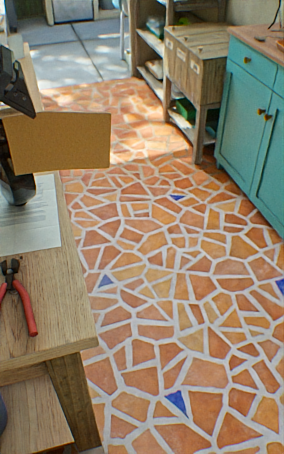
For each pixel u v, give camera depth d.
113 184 2.555
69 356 0.753
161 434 1.396
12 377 0.785
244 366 1.582
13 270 0.809
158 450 1.356
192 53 2.352
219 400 1.481
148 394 1.509
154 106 3.396
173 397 1.496
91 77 3.935
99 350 1.656
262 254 2.042
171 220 2.265
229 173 2.429
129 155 2.812
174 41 2.592
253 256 2.033
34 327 0.702
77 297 0.765
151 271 1.976
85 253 2.087
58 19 5.350
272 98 1.833
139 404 1.480
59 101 3.534
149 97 3.537
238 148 2.269
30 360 0.690
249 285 1.890
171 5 2.686
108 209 2.360
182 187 2.502
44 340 0.696
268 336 1.681
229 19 2.800
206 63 2.235
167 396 1.500
